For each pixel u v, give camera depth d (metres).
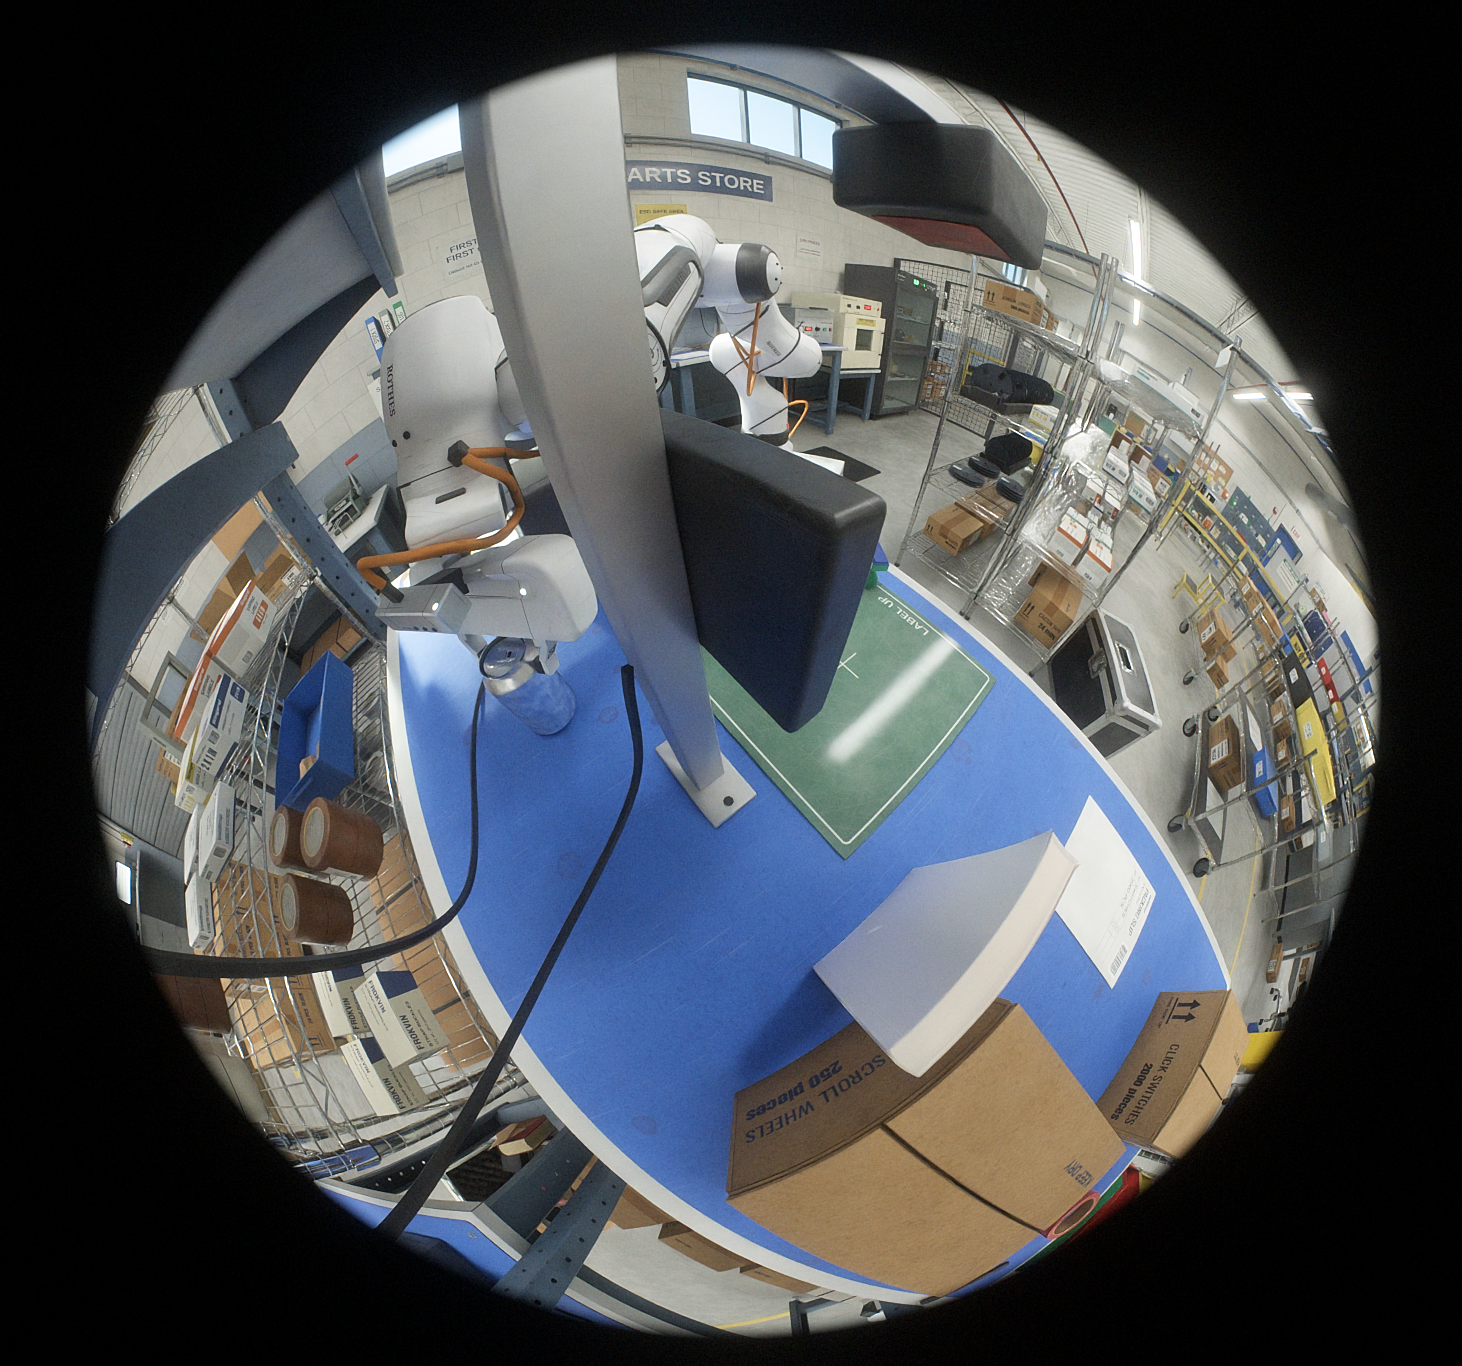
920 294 1.793
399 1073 0.208
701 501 0.093
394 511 1.511
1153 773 1.039
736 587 0.107
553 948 0.159
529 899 0.282
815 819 0.316
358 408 0.905
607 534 0.097
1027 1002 0.194
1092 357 0.405
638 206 0.843
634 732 0.206
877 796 0.323
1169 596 1.758
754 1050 0.211
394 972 0.323
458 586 0.213
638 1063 0.203
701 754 0.265
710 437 0.086
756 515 0.078
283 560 0.760
